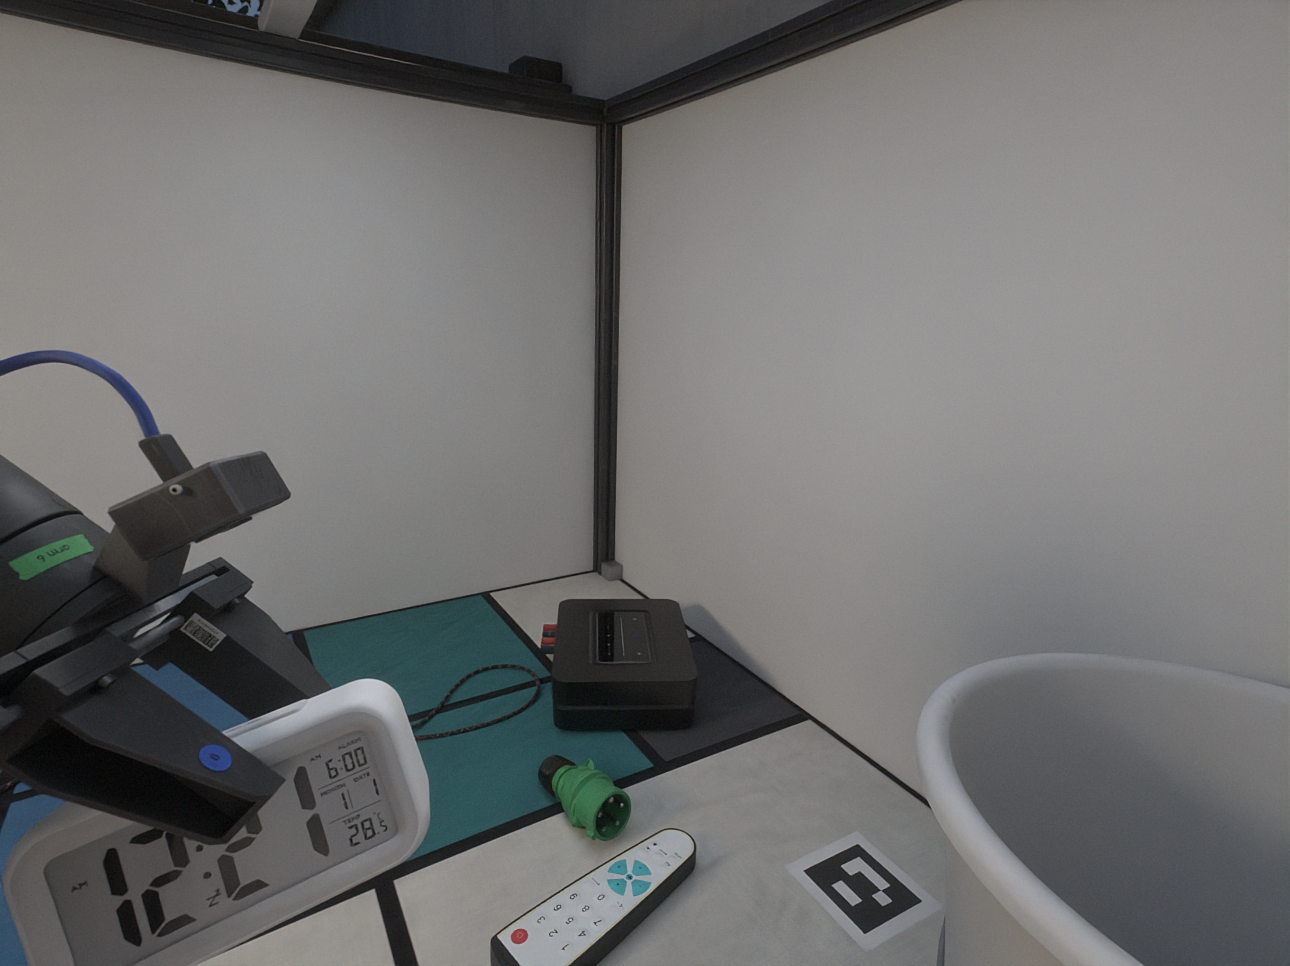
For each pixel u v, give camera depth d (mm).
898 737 768
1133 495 549
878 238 712
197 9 1226
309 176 930
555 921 572
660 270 1044
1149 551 545
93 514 911
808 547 846
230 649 331
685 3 1218
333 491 1038
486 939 582
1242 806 458
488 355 1100
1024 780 473
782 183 815
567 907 584
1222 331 496
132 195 853
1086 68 548
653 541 1156
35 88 800
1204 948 480
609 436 1218
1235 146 483
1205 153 495
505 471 1163
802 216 794
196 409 932
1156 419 531
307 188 932
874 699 789
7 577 272
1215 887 472
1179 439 521
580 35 1507
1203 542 518
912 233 679
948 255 651
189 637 329
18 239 819
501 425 1139
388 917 601
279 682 334
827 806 732
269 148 903
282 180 917
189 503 274
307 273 954
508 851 665
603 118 1068
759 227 854
